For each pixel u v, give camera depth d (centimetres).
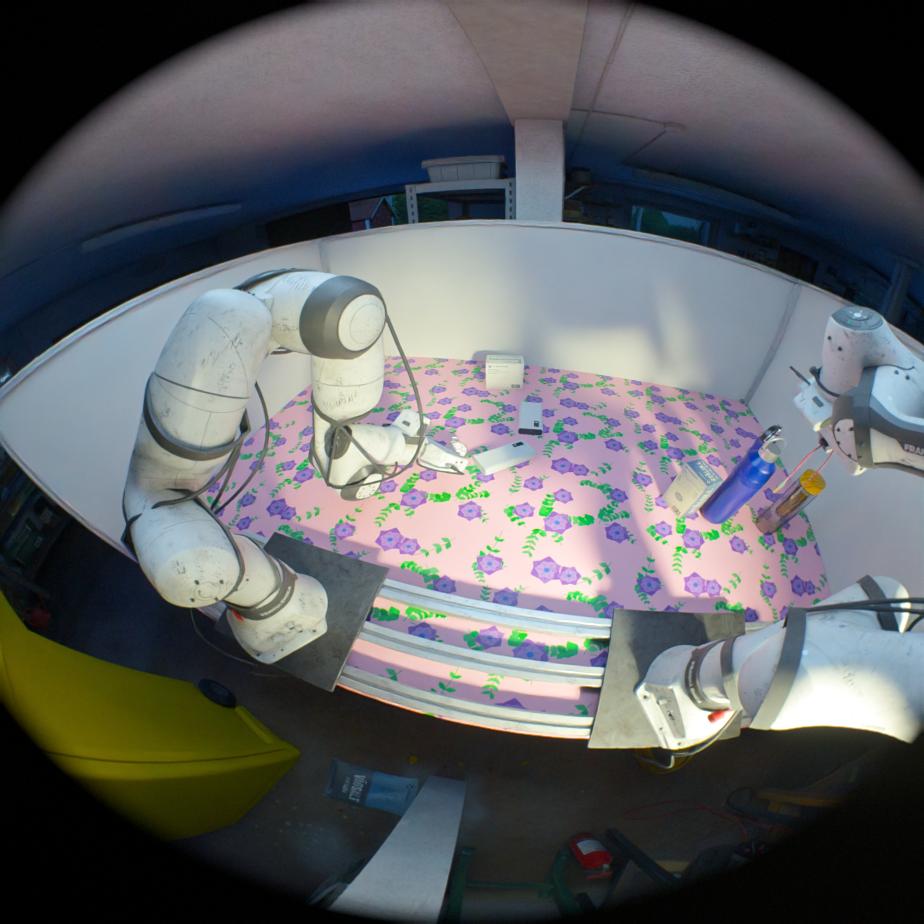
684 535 64.1
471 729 89.2
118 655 82.7
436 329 123.1
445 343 127.5
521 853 33.2
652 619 46.3
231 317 21.0
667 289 86.0
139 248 128.4
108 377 43.0
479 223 83.5
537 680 40.6
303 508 73.9
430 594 53.7
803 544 55.9
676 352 103.0
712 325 89.6
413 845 20.5
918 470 10.2
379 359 42.8
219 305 20.0
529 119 52.4
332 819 44.5
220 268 62.3
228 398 23.9
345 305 25.7
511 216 88.6
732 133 33.3
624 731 30.7
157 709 41.8
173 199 70.6
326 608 50.1
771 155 35.2
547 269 93.4
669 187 146.3
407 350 134.4
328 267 106.8
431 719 92.8
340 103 39.0
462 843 39.7
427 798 48.7
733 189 96.5
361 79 27.0
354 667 44.3
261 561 37.0
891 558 27.1
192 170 50.2
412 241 94.3
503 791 63.8
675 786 50.9
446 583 59.3
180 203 81.4
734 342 90.8
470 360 131.3
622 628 45.8
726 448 86.1
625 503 72.6
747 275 70.0
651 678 36.1
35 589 75.6
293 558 58.2
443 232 89.8
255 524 69.6
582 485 77.7
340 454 52.0
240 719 73.6
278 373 103.5
